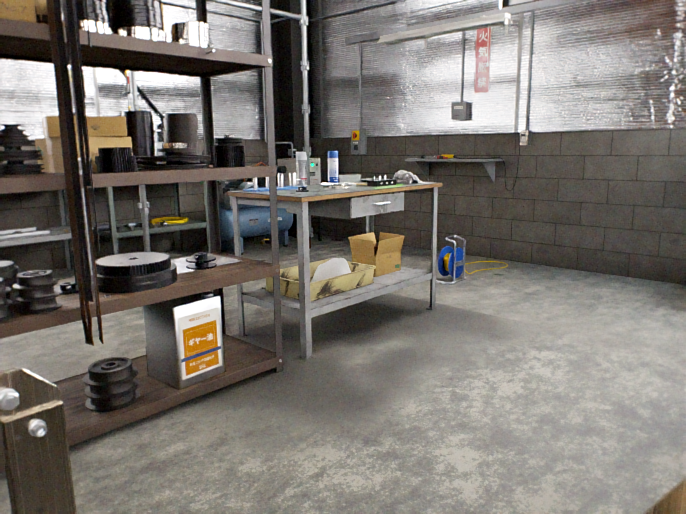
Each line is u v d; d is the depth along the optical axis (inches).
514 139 197.76
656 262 172.27
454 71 209.92
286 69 262.79
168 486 71.29
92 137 83.62
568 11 178.72
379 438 82.24
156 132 220.34
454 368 107.57
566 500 67.36
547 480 71.41
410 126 227.45
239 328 128.04
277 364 106.13
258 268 100.63
